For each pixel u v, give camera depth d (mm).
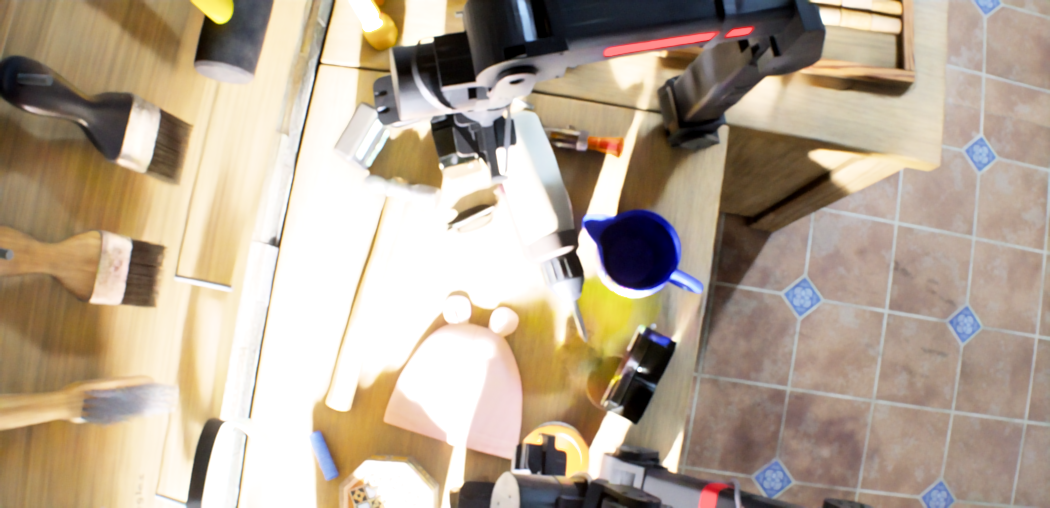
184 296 737
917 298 1872
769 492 1837
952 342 1858
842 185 1303
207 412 826
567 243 818
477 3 576
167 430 734
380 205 1039
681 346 1009
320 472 1006
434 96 632
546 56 571
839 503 731
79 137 525
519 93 624
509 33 567
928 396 1847
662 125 1038
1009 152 1901
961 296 1868
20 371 492
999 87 1919
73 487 572
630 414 913
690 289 962
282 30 862
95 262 501
